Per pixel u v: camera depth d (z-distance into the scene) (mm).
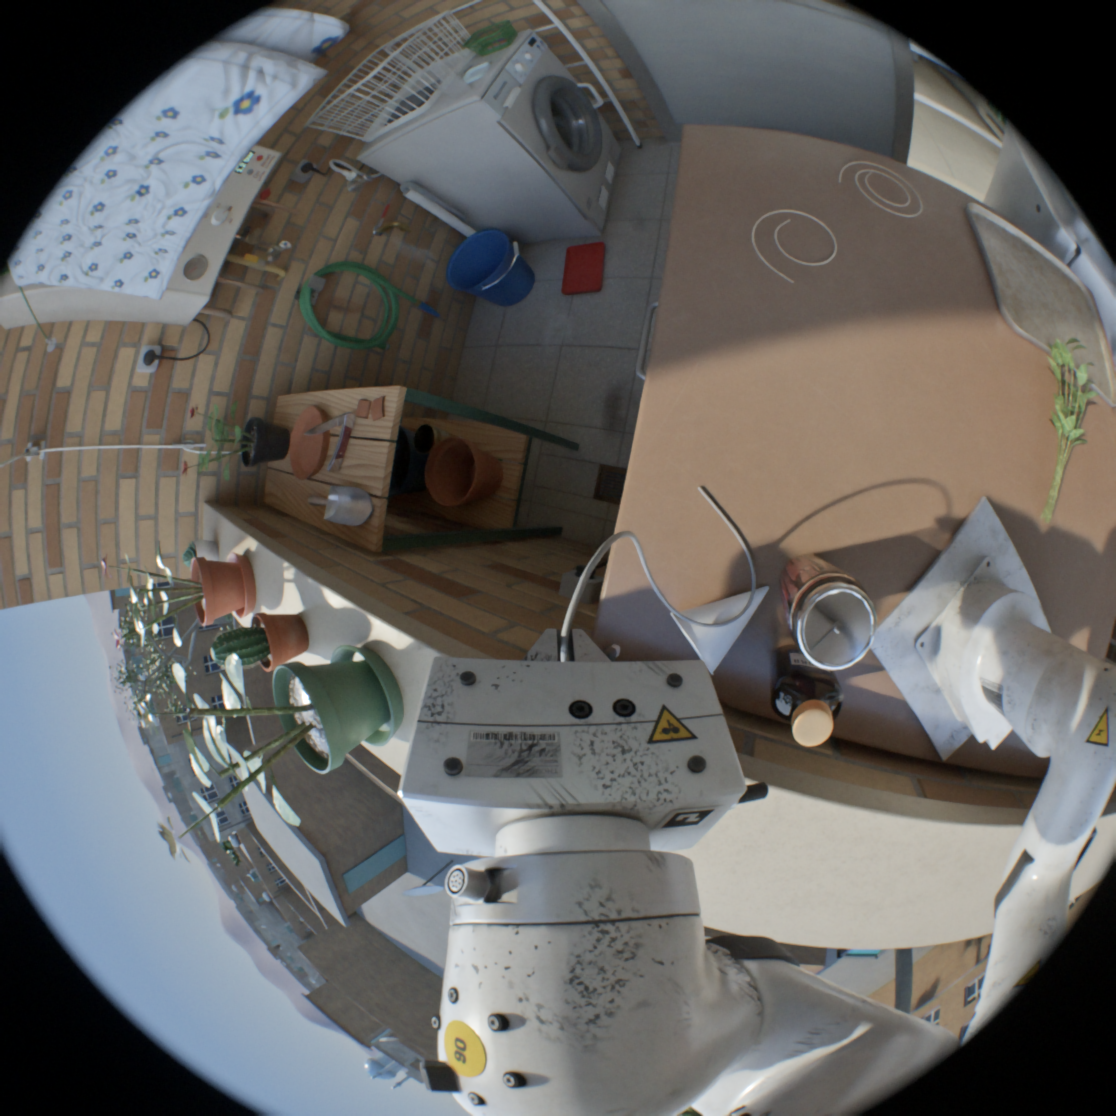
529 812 104
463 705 131
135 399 532
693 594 403
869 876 216
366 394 721
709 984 58
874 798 238
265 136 400
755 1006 52
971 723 201
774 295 323
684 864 90
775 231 302
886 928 192
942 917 151
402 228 966
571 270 1309
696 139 308
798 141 242
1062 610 177
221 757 244
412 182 837
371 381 1239
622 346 1270
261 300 761
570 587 743
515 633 541
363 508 741
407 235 1086
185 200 109
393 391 682
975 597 225
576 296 1319
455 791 104
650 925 68
